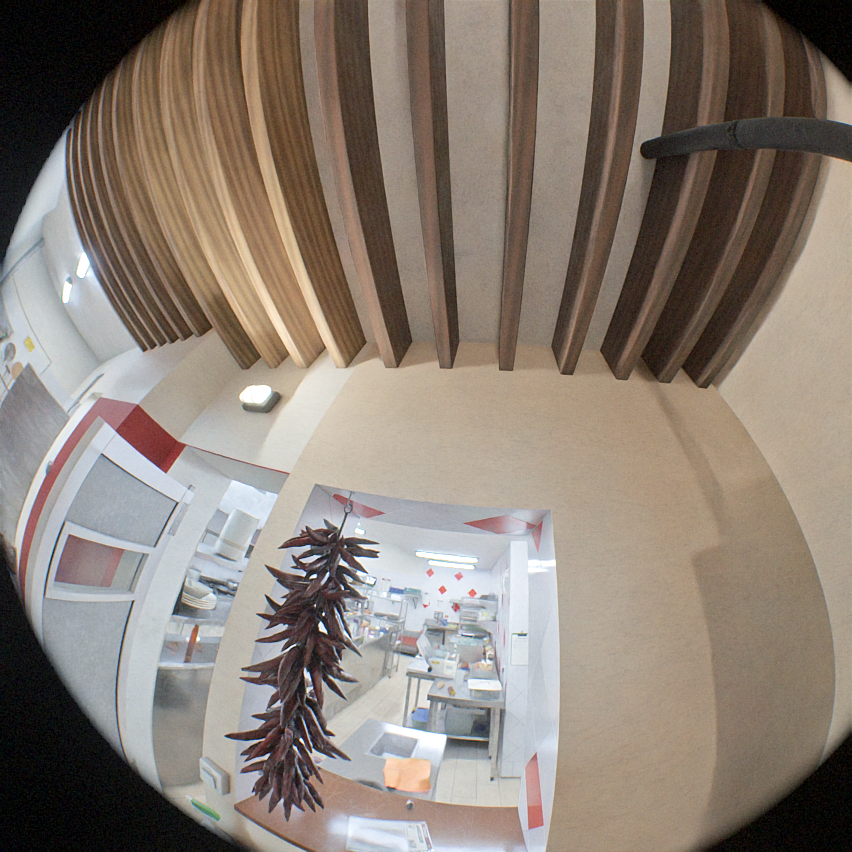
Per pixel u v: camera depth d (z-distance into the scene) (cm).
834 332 28.5
